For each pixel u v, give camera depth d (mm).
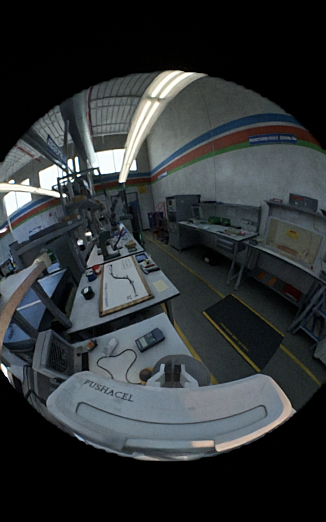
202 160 2053
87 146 2013
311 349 530
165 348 421
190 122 1588
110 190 4438
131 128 927
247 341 1029
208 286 1977
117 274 926
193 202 2789
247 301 1546
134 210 2082
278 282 1371
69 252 1445
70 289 1001
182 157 2539
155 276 885
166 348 421
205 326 1333
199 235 3309
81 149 1519
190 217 2965
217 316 1426
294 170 669
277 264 1491
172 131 2244
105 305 633
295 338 795
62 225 393
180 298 1814
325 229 591
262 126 581
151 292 710
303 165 491
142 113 636
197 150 1998
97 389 55
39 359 149
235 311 1436
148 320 554
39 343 195
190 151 2188
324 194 413
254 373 695
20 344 252
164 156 3227
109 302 654
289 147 496
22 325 192
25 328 201
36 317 446
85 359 348
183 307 1651
